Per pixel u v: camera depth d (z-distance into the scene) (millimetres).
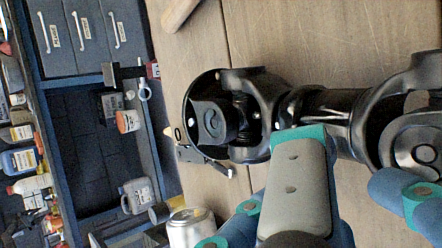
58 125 2444
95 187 2616
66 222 1868
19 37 1715
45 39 1818
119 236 2085
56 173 1833
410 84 158
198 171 504
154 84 2419
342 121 188
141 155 2391
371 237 272
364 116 176
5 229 2254
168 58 500
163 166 2642
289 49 299
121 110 2441
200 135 293
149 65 770
